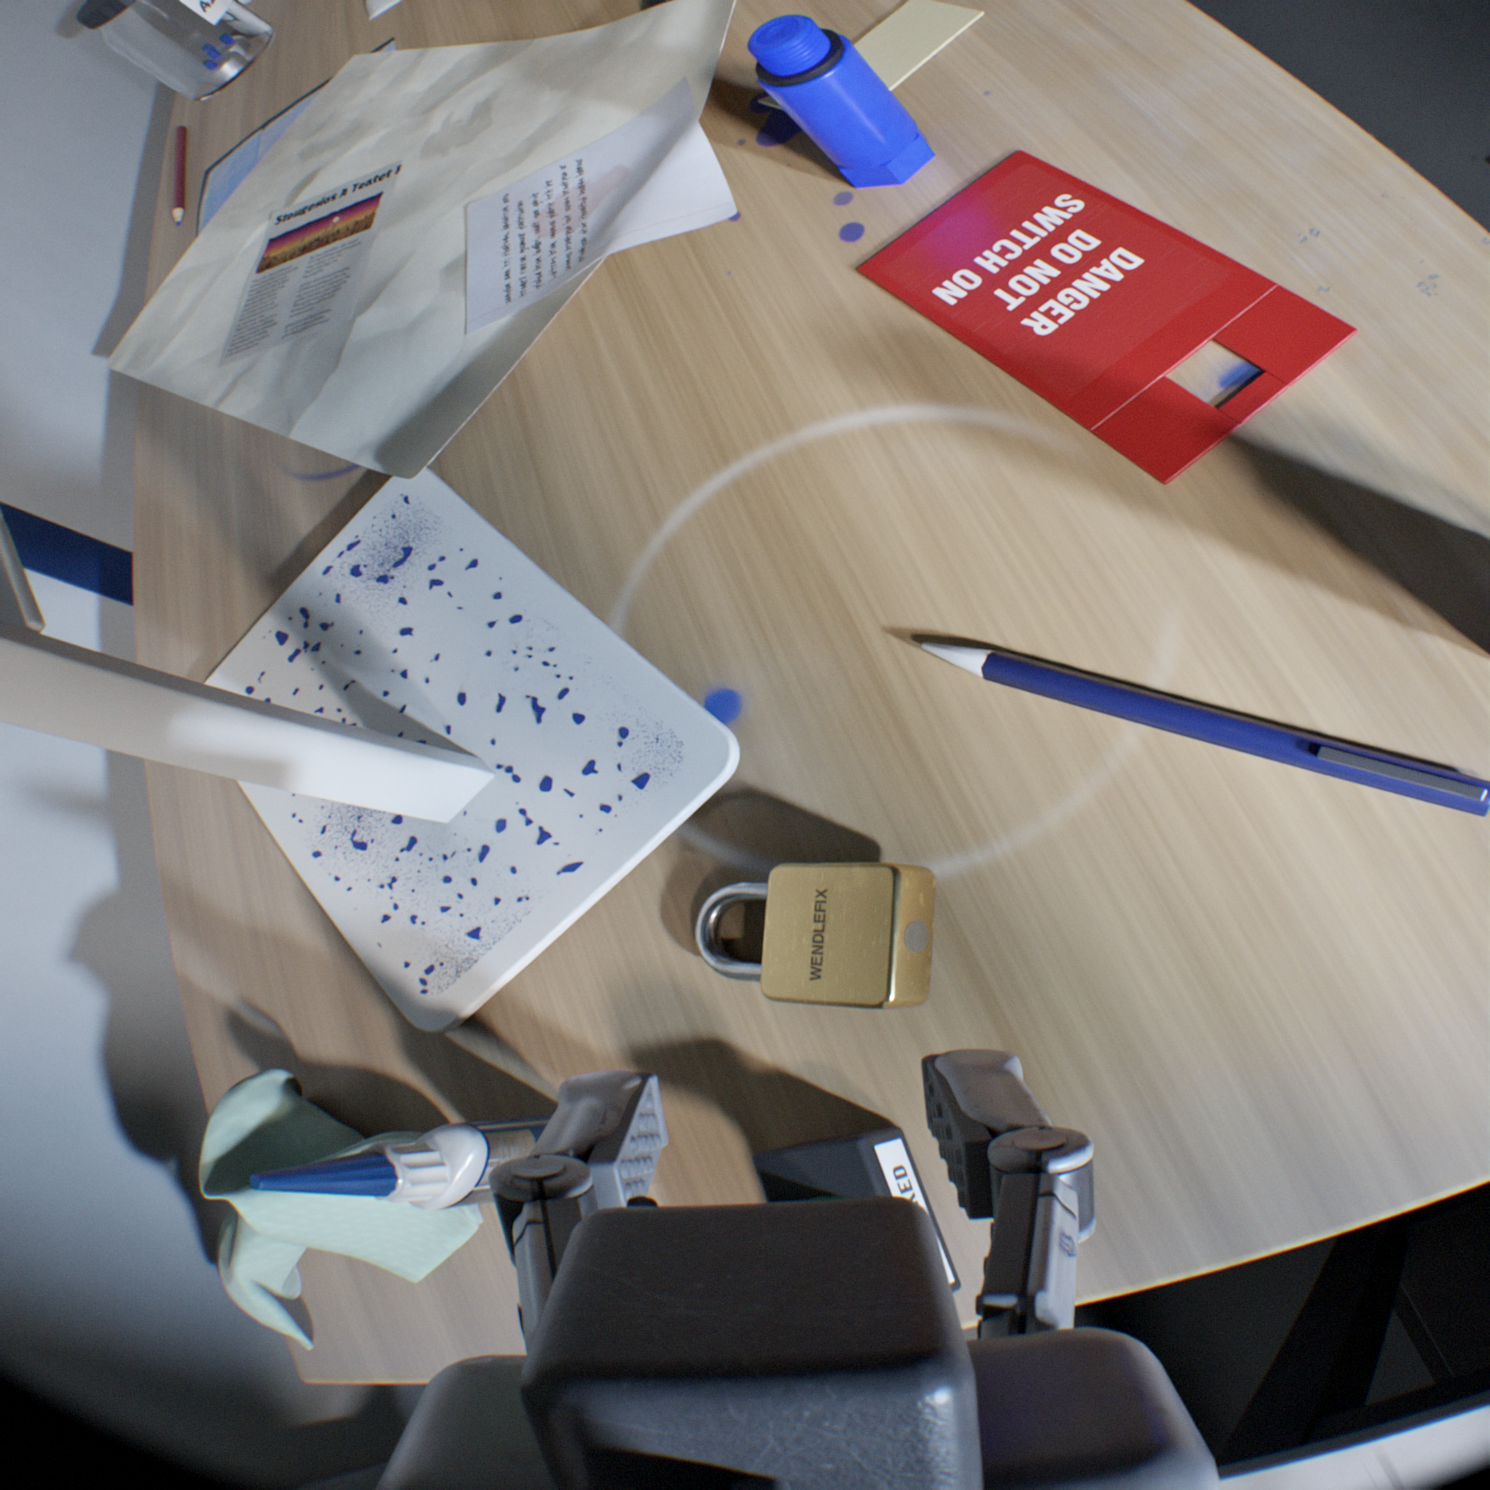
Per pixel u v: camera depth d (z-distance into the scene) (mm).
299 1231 254
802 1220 65
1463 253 286
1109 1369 64
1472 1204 639
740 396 370
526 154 487
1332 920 231
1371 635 256
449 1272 270
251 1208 248
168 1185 358
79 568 548
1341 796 243
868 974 248
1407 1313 619
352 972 334
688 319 396
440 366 443
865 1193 221
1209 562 281
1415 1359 725
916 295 356
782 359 370
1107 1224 216
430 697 359
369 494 429
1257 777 253
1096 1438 55
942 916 269
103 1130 354
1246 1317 815
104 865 451
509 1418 59
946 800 282
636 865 310
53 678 224
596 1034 291
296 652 396
